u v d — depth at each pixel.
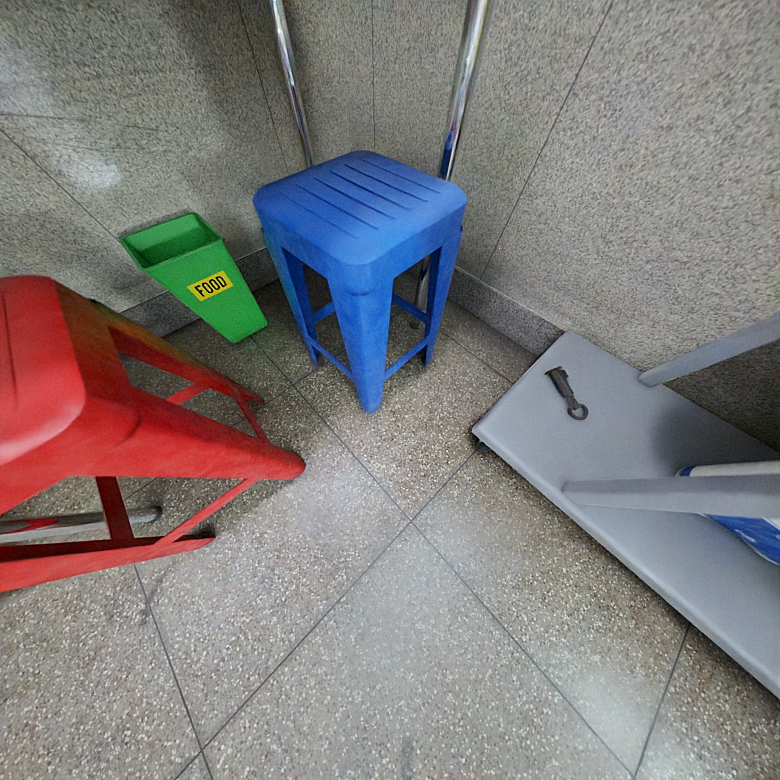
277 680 0.415
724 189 0.339
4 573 0.222
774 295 0.365
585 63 0.357
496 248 0.632
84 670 0.419
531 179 0.489
